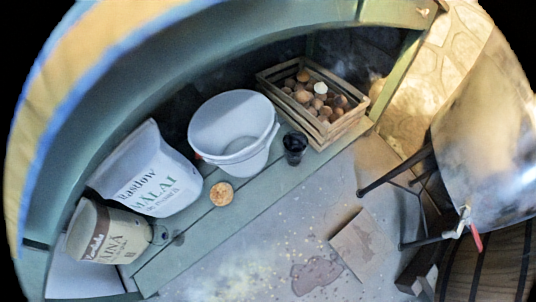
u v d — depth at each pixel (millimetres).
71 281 289
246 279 712
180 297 683
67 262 322
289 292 685
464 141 187
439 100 428
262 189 693
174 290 695
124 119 88
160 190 468
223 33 88
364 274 626
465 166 196
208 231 651
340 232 693
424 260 568
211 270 730
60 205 66
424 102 507
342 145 738
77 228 277
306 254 736
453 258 397
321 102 709
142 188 412
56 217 63
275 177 706
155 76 83
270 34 111
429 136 589
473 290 217
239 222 657
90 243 307
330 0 93
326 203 803
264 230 780
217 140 692
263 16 90
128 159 342
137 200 430
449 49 228
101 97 60
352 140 745
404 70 428
